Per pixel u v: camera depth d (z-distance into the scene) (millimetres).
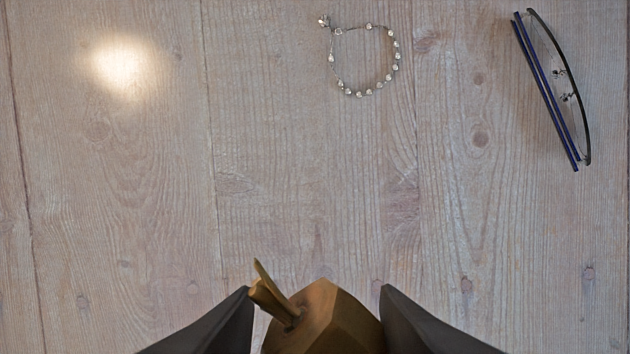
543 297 446
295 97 437
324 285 137
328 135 439
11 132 451
